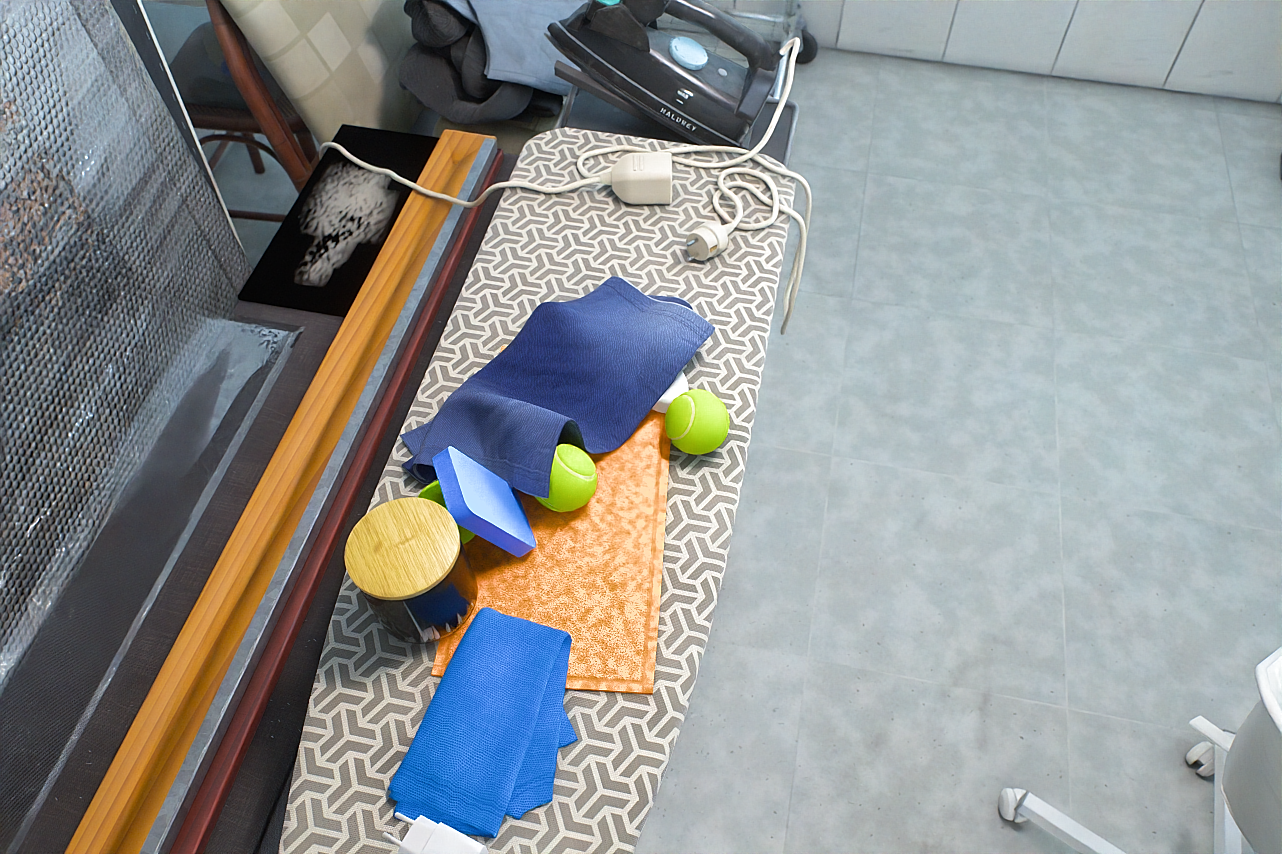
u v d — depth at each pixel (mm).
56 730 1050
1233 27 2695
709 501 1056
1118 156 2708
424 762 881
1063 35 2805
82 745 1041
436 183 1486
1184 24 2715
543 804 875
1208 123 2791
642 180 1283
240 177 2645
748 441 1107
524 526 1009
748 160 1374
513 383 1130
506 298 1223
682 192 1335
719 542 1027
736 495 1064
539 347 1129
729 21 1344
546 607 980
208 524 1195
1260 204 2600
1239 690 1838
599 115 1509
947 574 1974
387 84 1833
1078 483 2099
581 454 1014
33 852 980
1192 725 1425
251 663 1055
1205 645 1889
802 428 2178
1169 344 2322
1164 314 2376
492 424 1050
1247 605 1938
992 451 2145
